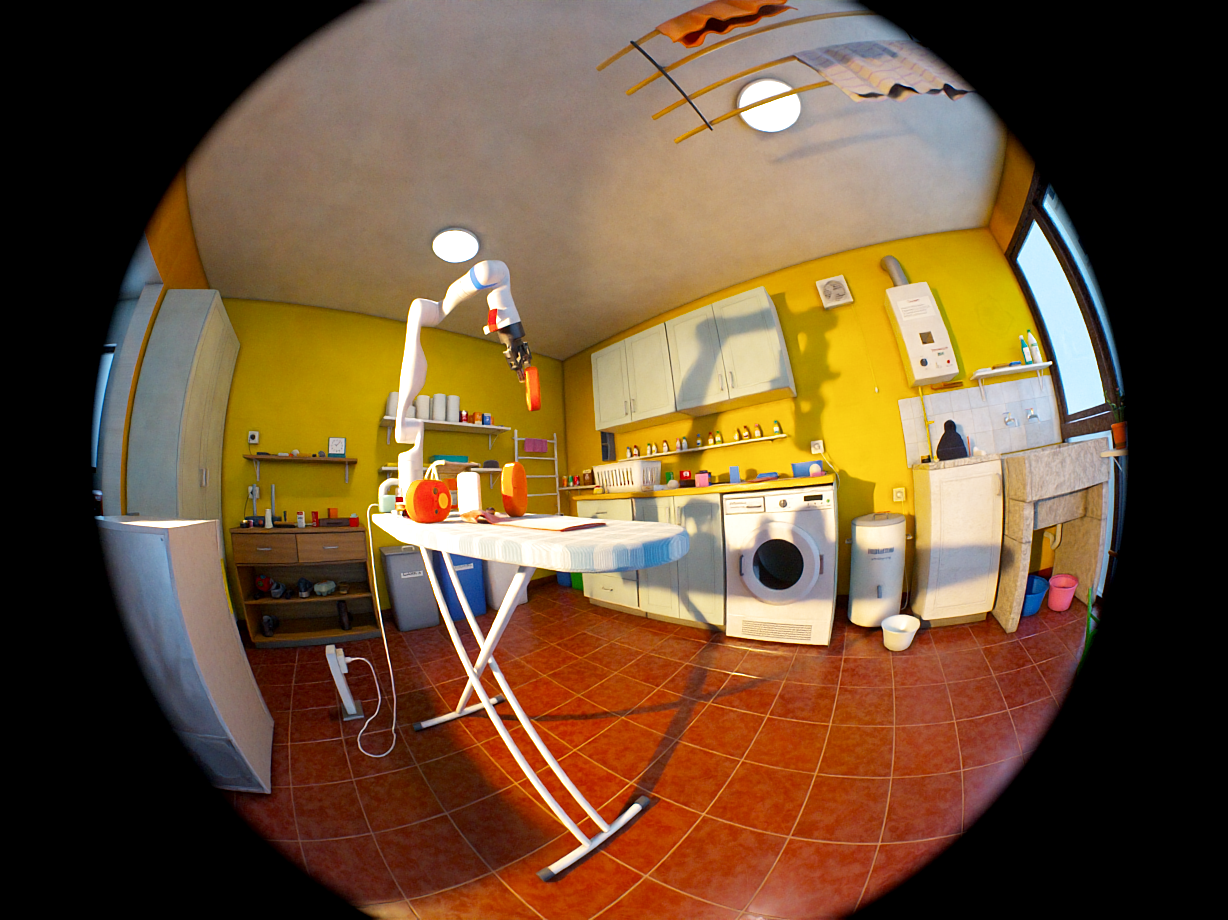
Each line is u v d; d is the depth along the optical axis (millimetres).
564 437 3441
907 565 1285
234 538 839
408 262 1518
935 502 947
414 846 229
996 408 864
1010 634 411
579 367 3344
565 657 1497
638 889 203
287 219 730
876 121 462
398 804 362
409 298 1896
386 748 591
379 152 681
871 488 1509
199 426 661
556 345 3127
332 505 1660
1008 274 590
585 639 1724
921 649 777
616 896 184
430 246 1441
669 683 1179
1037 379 574
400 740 660
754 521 1504
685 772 622
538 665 1403
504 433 2882
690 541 1750
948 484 900
